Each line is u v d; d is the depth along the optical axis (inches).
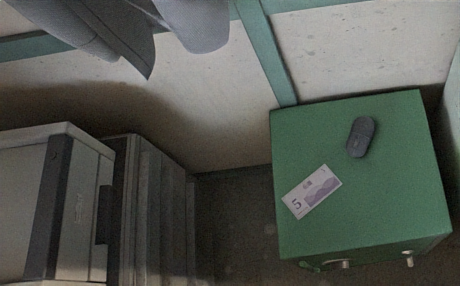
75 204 29.38
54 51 28.23
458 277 54.77
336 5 31.12
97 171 33.41
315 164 39.86
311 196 38.32
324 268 51.67
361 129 39.87
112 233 33.49
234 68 36.26
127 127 42.50
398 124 41.82
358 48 36.89
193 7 22.95
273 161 39.96
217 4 24.14
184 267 43.30
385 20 33.85
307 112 42.40
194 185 48.91
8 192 28.47
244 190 60.39
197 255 47.75
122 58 31.70
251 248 56.46
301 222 37.26
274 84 38.63
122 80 34.47
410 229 37.02
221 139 49.39
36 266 24.91
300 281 54.49
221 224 57.94
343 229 37.01
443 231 36.93
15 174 29.17
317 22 32.58
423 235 36.77
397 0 31.78
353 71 40.33
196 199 51.14
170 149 49.61
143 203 35.96
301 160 40.03
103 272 31.01
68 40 20.80
